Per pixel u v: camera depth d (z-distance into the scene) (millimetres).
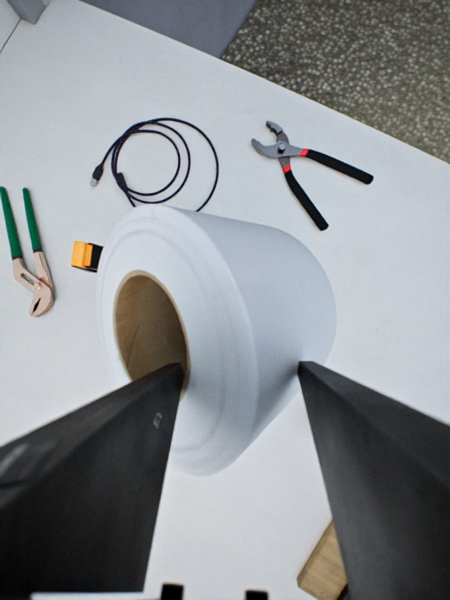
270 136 375
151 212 117
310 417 95
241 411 91
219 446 102
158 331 187
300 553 339
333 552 325
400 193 353
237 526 349
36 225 396
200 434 109
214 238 97
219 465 104
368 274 351
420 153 353
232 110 383
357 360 346
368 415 51
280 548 342
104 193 395
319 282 147
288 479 346
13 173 412
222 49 1279
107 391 377
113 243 149
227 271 89
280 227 366
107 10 696
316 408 86
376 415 51
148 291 169
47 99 414
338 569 323
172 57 397
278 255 126
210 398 101
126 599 358
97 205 395
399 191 353
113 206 392
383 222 353
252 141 368
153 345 180
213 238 96
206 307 97
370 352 345
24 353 393
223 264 90
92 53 411
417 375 338
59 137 408
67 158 405
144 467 70
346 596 311
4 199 401
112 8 705
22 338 395
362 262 353
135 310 171
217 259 91
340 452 65
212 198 378
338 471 67
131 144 395
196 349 104
